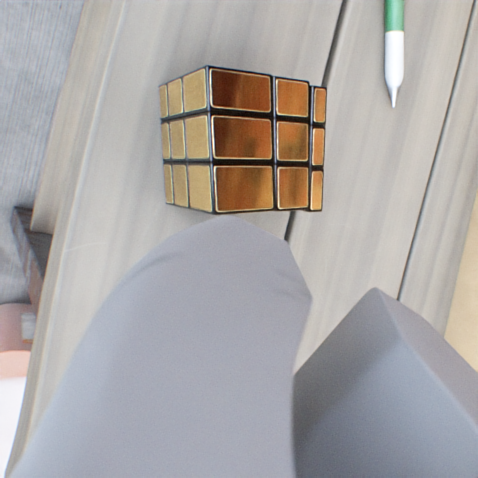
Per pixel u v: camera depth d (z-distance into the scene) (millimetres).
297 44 247
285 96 184
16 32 819
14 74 829
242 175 177
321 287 293
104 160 197
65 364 202
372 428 71
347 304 311
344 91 274
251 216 249
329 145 274
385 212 318
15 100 837
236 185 176
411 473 63
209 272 52
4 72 819
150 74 202
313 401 90
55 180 643
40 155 884
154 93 205
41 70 854
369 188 303
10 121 839
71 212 194
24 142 861
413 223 340
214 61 220
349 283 309
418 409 66
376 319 85
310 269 284
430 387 65
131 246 212
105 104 193
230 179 174
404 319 84
